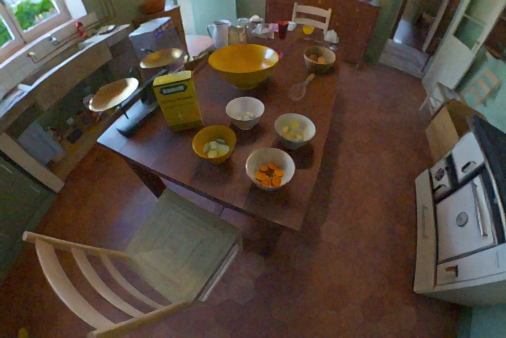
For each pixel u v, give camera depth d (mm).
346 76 2325
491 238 478
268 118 707
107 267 526
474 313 665
